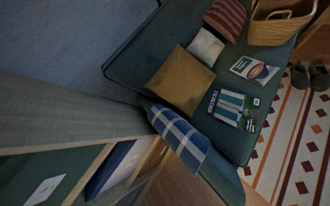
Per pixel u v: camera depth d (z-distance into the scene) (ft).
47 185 0.846
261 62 1.797
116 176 1.567
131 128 1.421
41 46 1.103
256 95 1.604
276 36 1.698
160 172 2.854
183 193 2.388
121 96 2.110
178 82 1.717
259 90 1.648
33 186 0.774
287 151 1.994
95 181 1.364
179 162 2.771
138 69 1.524
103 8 1.375
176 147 1.210
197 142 1.168
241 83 1.810
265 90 1.598
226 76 2.020
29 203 0.793
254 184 1.965
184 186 2.449
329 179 1.634
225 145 1.454
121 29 1.638
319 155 1.800
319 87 2.165
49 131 0.720
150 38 1.493
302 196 1.665
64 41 1.218
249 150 1.324
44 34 1.089
